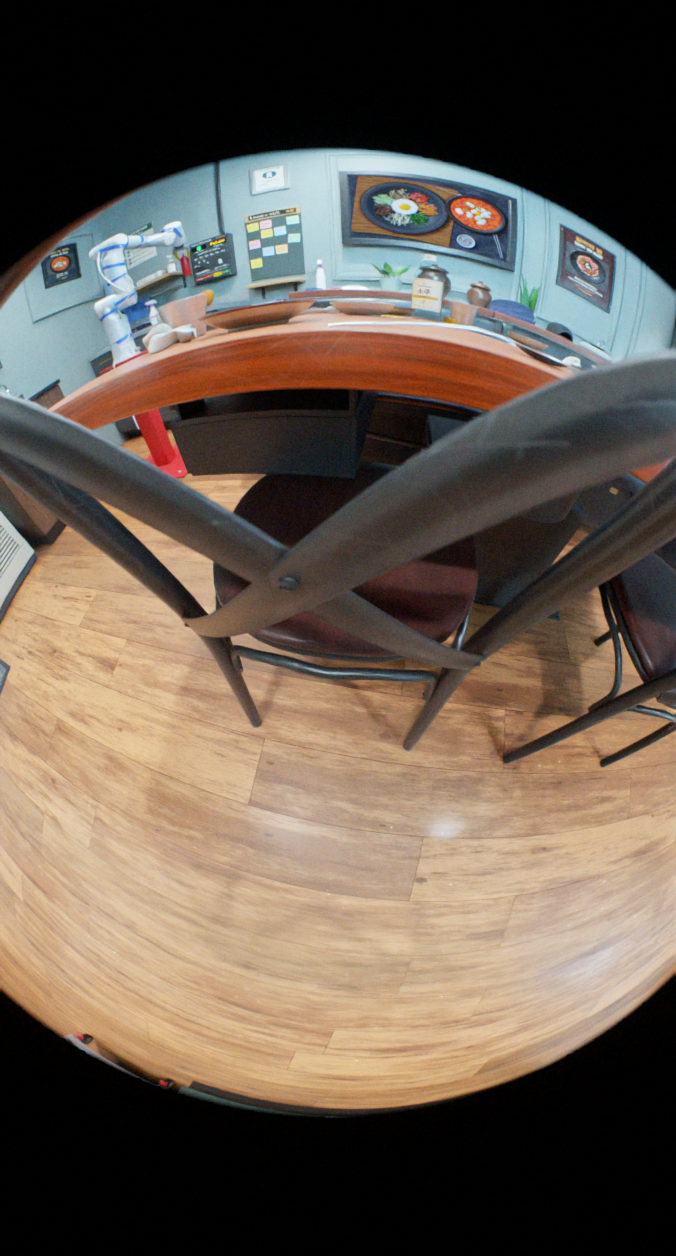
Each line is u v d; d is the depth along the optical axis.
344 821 0.610
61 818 0.559
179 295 0.946
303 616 0.342
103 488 0.082
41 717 0.720
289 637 0.328
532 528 0.584
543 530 0.576
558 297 0.536
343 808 0.626
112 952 0.341
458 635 0.388
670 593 0.353
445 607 0.342
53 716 0.726
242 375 0.133
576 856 0.478
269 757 0.690
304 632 0.331
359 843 0.582
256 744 0.706
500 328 0.681
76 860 0.497
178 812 0.614
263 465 0.436
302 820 0.613
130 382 0.129
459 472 0.062
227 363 0.125
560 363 0.117
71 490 0.131
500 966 0.339
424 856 0.555
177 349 0.143
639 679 0.711
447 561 0.378
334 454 0.399
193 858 0.556
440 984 0.341
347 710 0.743
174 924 0.448
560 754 0.638
